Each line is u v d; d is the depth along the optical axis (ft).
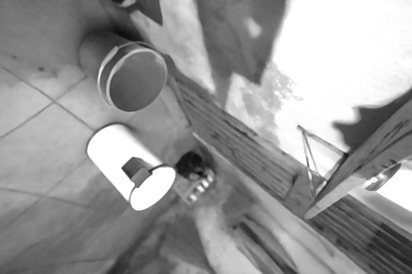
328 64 1.688
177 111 5.820
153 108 5.097
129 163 3.862
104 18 3.344
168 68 4.114
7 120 3.232
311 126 2.388
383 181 1.536
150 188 3.900
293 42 1.755
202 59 2.956
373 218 7.651
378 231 7.500
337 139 2.259
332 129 2.197
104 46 3.090
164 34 3.208
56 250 5.449
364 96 1.690
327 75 1.766
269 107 2.668
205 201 8.624
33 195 4.161
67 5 2.984
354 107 1.823
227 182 8.793
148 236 8.433
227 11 2.005
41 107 3.403
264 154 4.195
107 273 8.076
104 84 2.976
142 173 3.629
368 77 1.563
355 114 1.870
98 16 3.277
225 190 8.678
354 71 1.595
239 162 5.904
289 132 2.788
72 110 3.752
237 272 7.551
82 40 3.292
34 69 3.098
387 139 1.022
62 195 4.615
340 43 1.515
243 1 1.805
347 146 2.238
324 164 2.789
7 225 4.209
